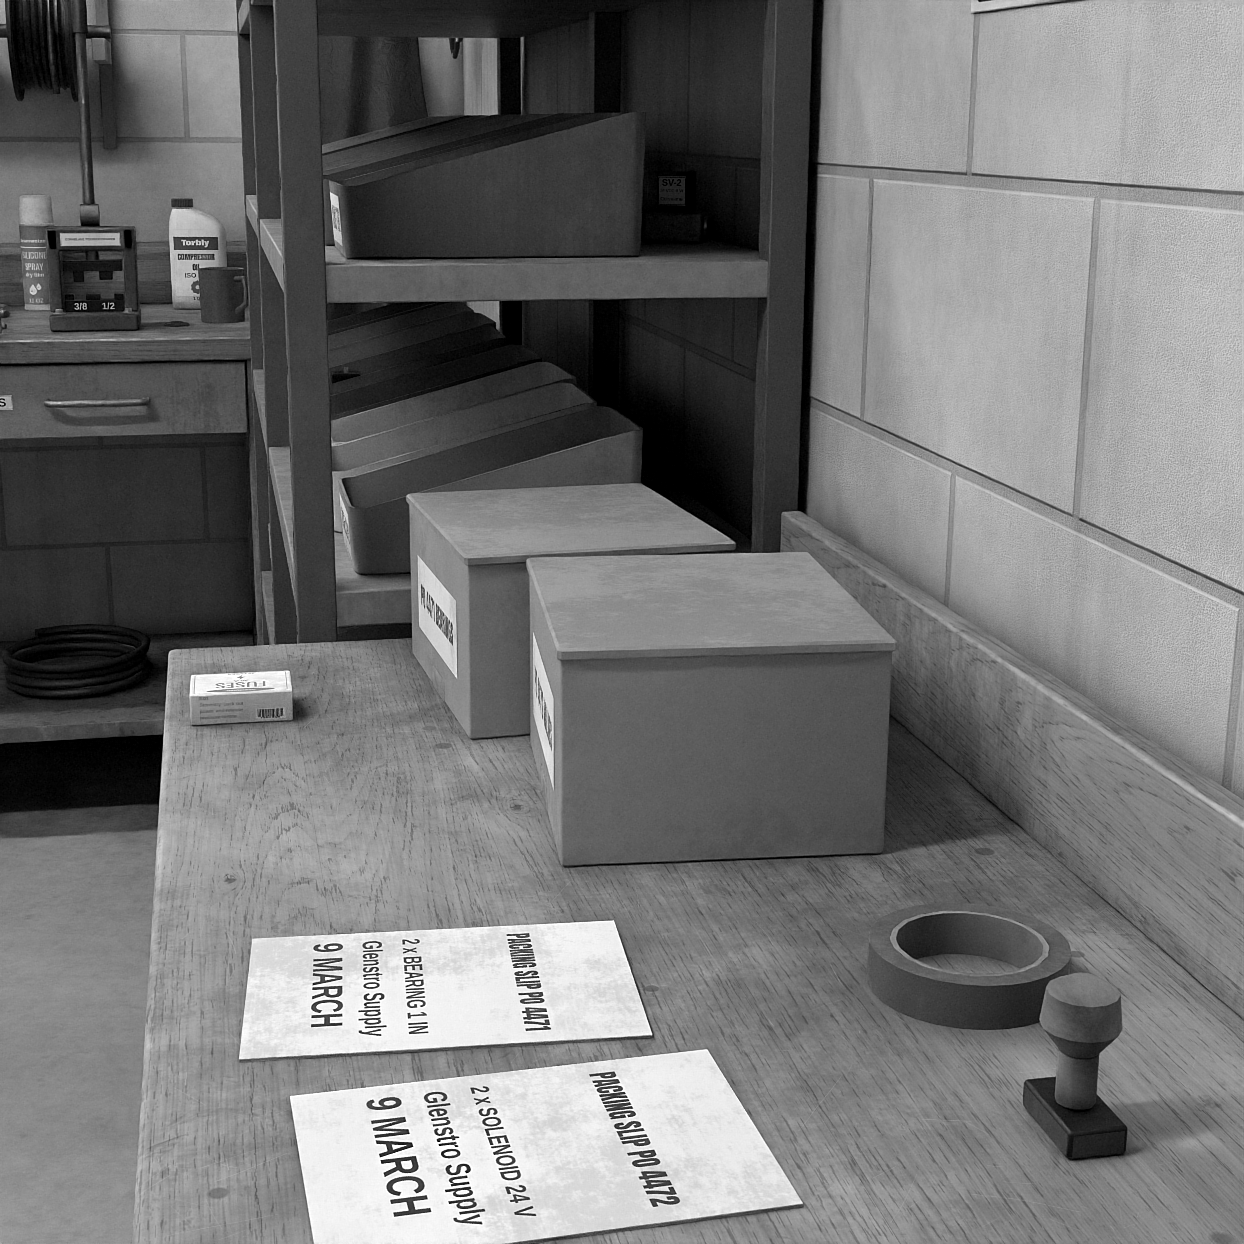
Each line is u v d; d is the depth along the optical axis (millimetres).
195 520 3955
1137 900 1062
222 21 3723
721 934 1056
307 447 1613
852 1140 843
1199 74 1013
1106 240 1127
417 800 1261
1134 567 1112
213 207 3807
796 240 1656
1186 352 1040
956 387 1366
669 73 2156
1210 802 979
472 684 1375
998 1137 846
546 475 1720
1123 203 1104
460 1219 777
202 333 3279
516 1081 889
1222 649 1018
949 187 1361
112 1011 2768
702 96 2019
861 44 1527
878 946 985
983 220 1304
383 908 1088
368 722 1424
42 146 3712
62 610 3945
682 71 2098
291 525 1922
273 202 2311
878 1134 848
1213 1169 821
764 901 1101
